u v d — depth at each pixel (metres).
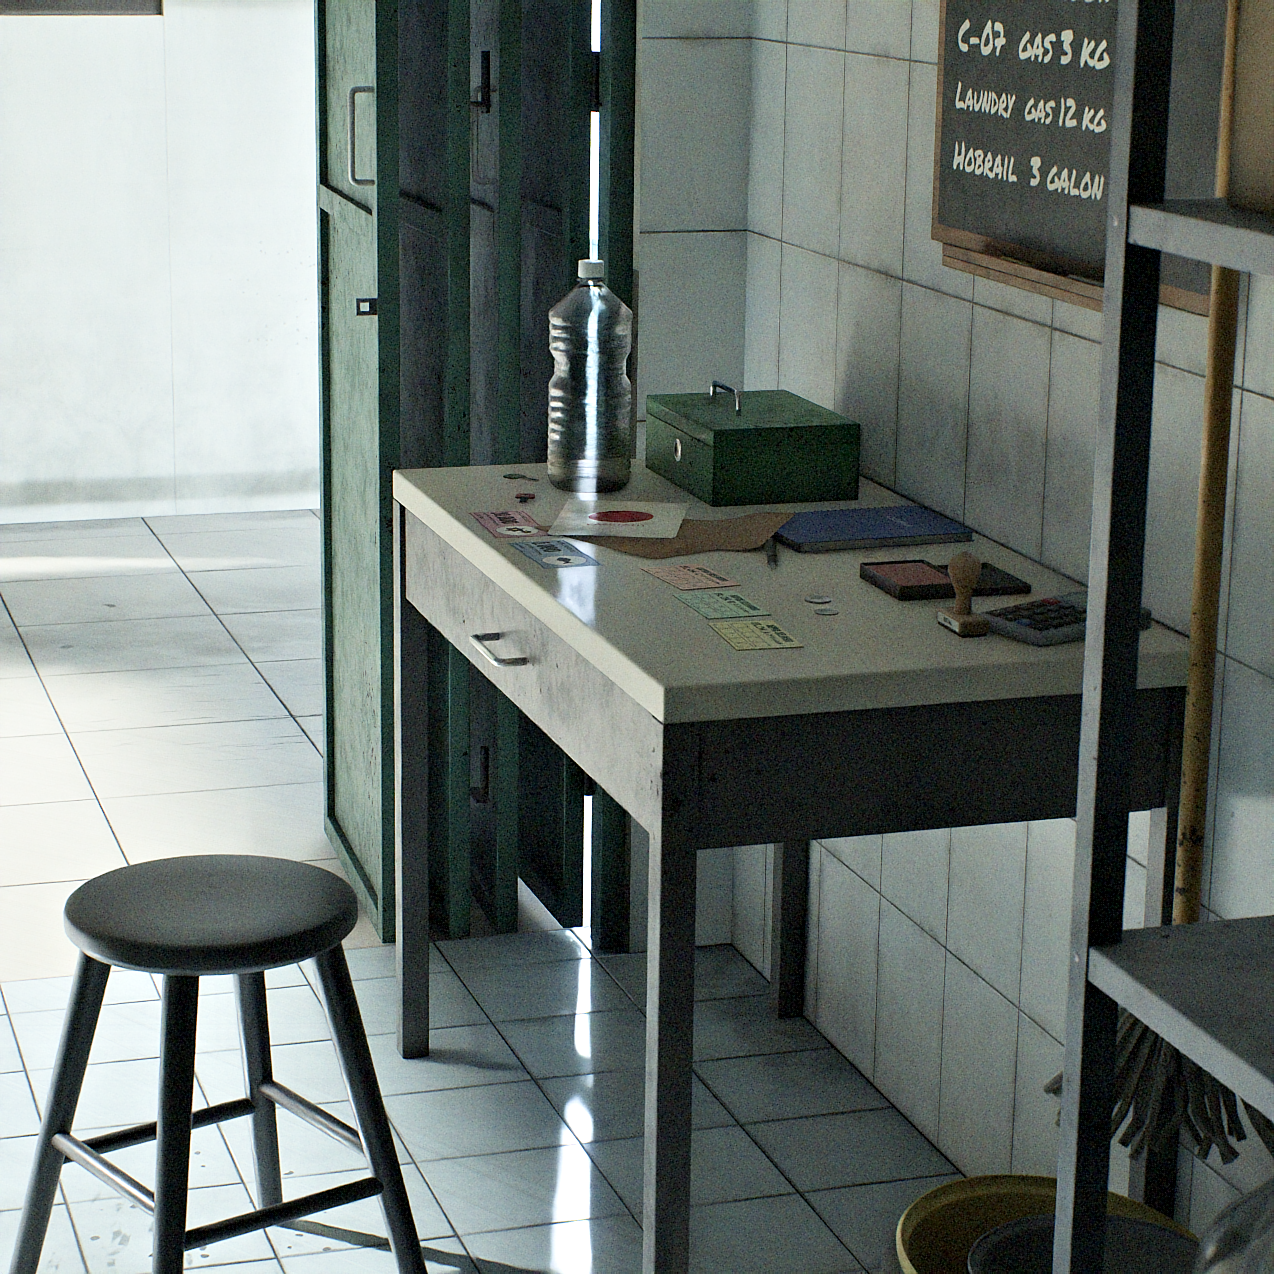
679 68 3.845
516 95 3.874
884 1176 3.417
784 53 3.755
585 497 3.439
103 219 6.753
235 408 6.949
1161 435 2.852
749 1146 3.494
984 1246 2.593
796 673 2.672
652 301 3.909
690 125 3.868
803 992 3.899
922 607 2.927
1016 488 3.173
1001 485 3.209
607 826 4.096
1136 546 2.180
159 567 6.433
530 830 4.357
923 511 3.327
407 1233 3.016
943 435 3.350
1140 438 2.160
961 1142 3.425
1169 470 2.841
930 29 3.315
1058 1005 3.152
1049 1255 2.638
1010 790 2.759
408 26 4.084
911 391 3.430
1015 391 3.160
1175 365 2.816
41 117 6.658
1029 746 2.754
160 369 6.874
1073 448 3.036
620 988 3.999
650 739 2.686
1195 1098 2.538
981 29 3.140
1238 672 2.736
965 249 3.115
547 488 3.488
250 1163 3.428
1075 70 2.936
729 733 2.657
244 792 4.838
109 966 2.994
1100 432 2.174
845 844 3.720
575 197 3.928
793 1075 3.706
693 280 3.919
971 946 3.363
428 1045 3.747
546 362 4.123
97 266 6.774
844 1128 3.550
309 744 5.115
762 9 3.820
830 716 2.684
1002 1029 3.295
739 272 3.936
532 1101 3.615
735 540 3.202
